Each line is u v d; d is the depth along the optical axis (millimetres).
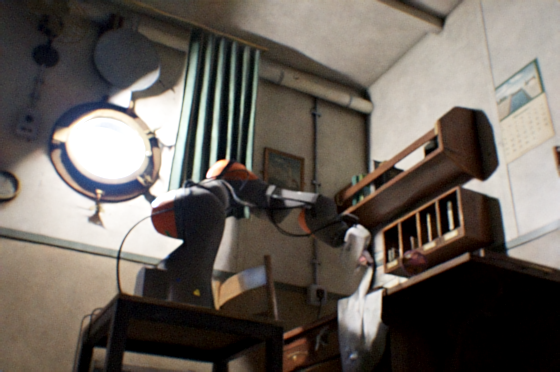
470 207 2320
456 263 1705
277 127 3103
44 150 2487
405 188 2678
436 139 2631
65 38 2746
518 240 2193
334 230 2211
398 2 2859
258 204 2277
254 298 2651
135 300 1543
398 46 3146
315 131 3189
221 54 2897
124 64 2710
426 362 1946
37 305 2235
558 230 2051
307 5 2912
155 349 1923
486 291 1859
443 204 2437
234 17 3001
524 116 2315
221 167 2308
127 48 2737
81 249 2388
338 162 3197
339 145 3249
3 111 2475
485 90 2556
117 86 2666
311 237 2922
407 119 3032
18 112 2503
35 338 2186
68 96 2636
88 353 1823
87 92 2686
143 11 2986
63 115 2577
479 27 2687
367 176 2858
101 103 2672
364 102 3338
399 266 2553
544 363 1976
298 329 2436
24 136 2460
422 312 2021
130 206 2560
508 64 2467
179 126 2656
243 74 2913
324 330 2264
